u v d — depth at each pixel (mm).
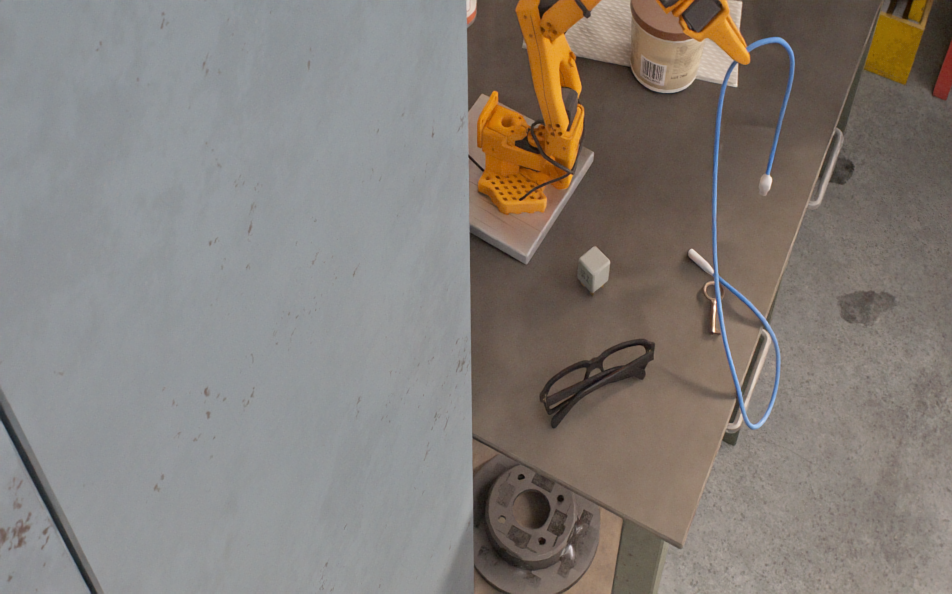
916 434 2240
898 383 2305
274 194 580
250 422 636
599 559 1877
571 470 1178
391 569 979
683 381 1237
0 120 386
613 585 1331
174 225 504
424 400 919
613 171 1405
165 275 510
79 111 422
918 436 2237
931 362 2332
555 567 1858
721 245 1340
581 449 1192
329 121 612
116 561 546
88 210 445
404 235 766
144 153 467
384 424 847
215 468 613
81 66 415
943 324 2384
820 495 2168
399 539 974
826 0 1577
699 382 1236
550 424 1208
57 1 394
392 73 669
